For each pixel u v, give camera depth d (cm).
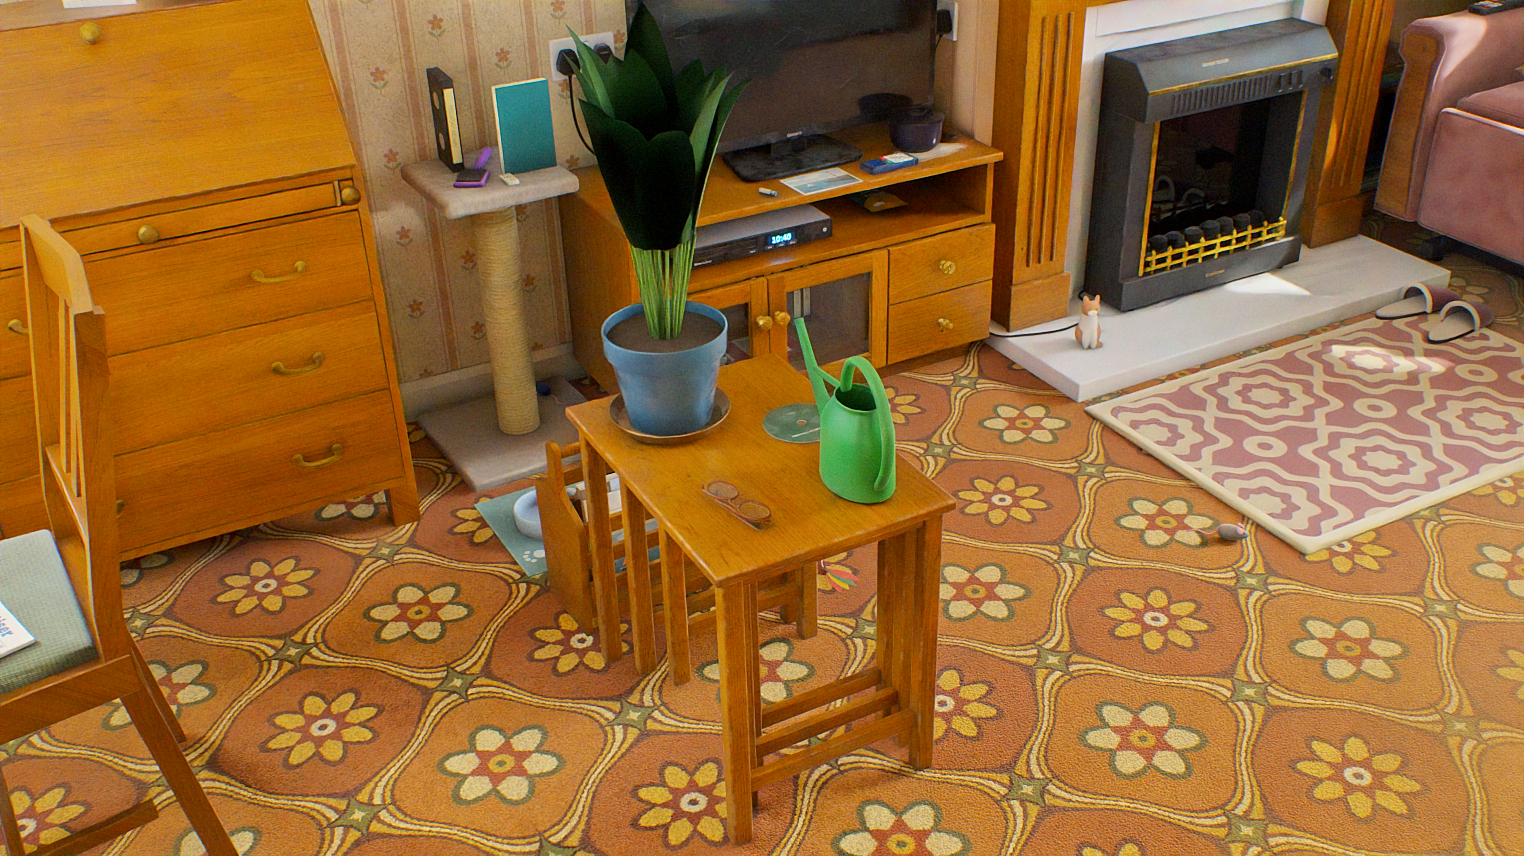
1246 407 322.6
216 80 246.6
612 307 307.1
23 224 192.1
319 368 266.2
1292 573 269.1
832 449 200.8
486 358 332.2
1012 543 280.0
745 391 231.3
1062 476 300.8
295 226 252.7
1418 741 229.1
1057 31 317.2
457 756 231.7
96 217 236.7
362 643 257.8
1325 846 210.5
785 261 309.5
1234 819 215.5
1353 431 312.3
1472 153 360.1
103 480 176.0
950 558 276.1
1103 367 332.1
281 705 243.6
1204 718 235.0
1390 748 227.9
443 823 218.9
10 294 235.2
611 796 223.0
